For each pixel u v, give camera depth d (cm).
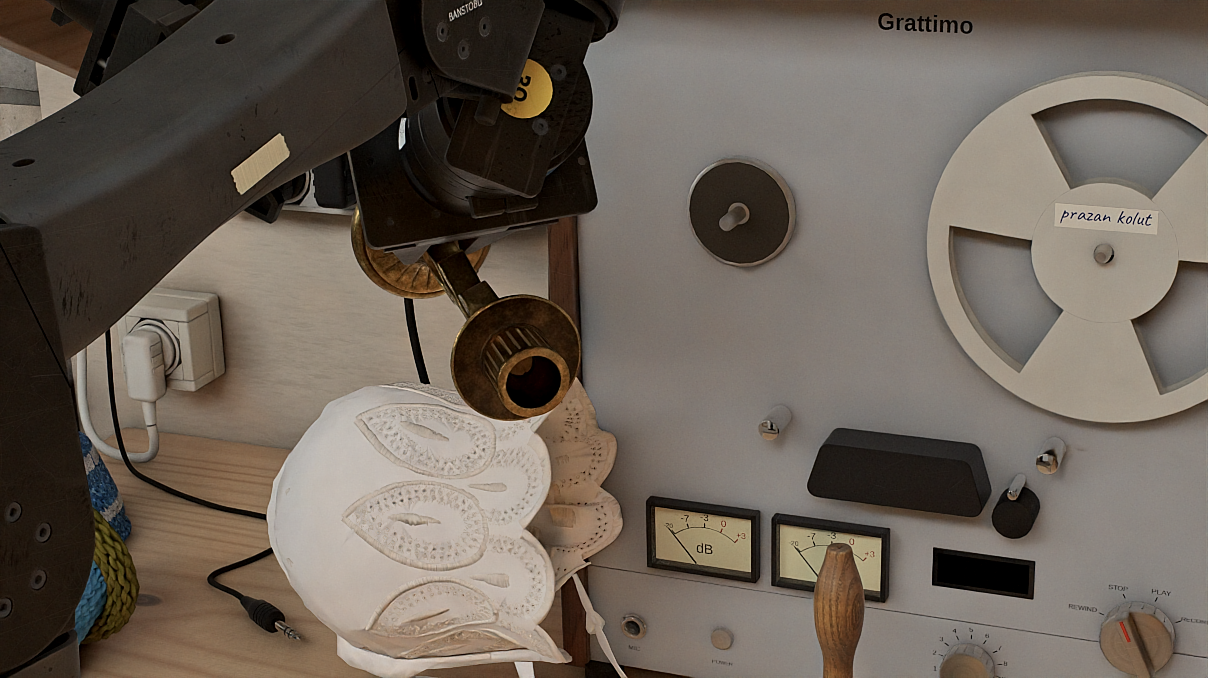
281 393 155.4
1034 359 101.3
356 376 152.2
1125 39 96.4
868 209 104.2
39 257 53.8
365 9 64.9
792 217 105.3
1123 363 99.6
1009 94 99.4
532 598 102.6
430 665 109.6
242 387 156.7
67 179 56.1
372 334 150.4
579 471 113.8
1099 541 105.2
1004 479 106.2
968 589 108.9
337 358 152.3
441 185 80.8
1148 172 98.1
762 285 107.9
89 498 56.8
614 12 77.4
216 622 128.5
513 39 71.3
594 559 117.6
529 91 75.2
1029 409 104.4
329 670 122.1
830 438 107.4
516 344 80.6
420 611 105.1
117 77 63.0
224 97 60.6
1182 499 102.8
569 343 83.4
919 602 110.4
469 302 84.8
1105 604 106.3
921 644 111.2
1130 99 95.3
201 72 62.1
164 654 124.6
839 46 102.0
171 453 155.9
